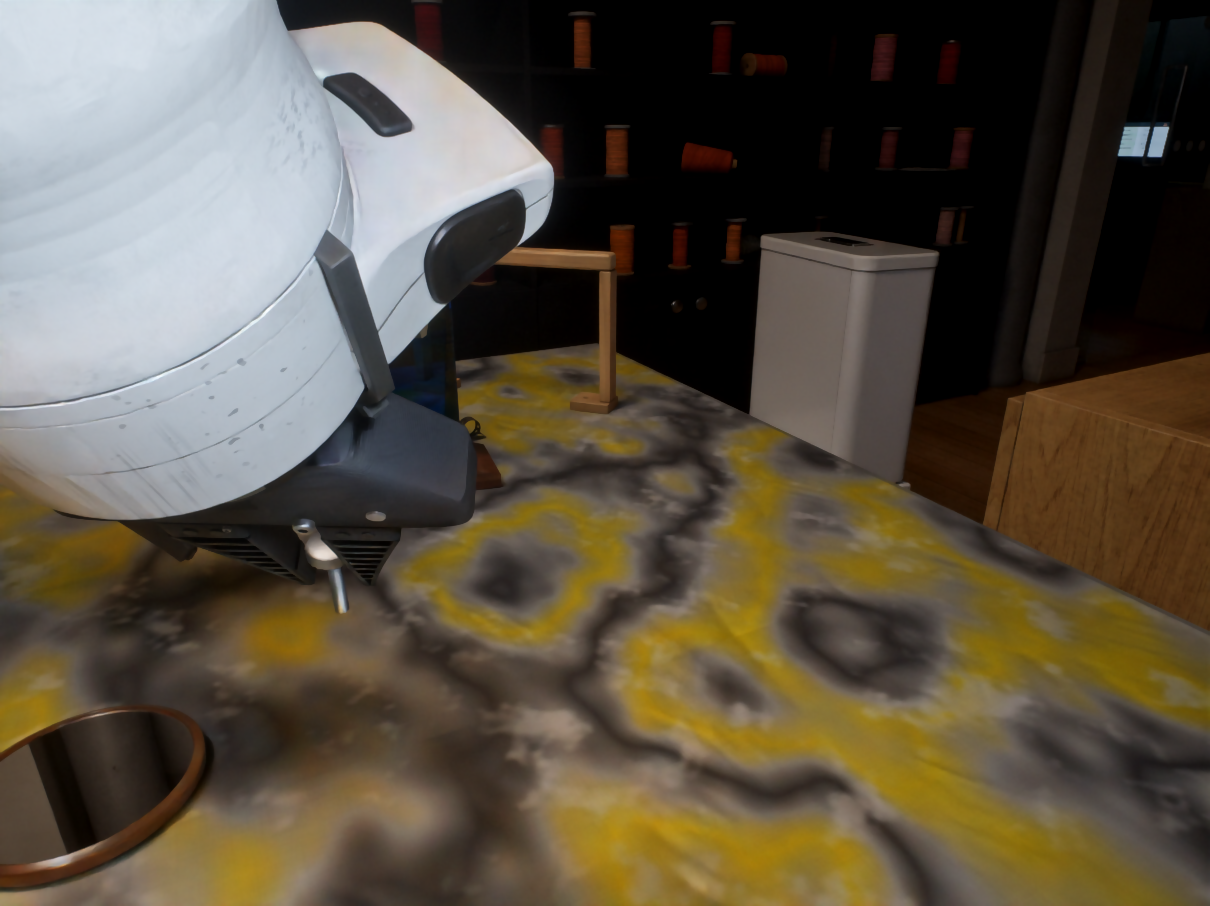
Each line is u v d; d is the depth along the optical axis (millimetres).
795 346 1589
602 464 823
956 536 677
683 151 2539
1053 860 375
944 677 501
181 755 422
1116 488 751
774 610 571
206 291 113
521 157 176
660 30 2598
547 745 445
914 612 569
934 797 410
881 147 2929
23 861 361
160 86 88
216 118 101
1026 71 2996
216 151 104
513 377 1117
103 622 556
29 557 641
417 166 162
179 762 417
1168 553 719
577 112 2557
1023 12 2968
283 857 376
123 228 99
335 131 137
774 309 1643
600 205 2701
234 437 140
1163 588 729
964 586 602
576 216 2673
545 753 439
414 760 434
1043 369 3573
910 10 3021
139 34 82
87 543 663
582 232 2703
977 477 2616
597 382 1095
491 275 2335
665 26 2602
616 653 524
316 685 493
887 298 1408
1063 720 465
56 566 627
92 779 406
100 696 483
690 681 497
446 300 178
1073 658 520
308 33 180
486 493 756
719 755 438
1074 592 595
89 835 374
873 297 1397
